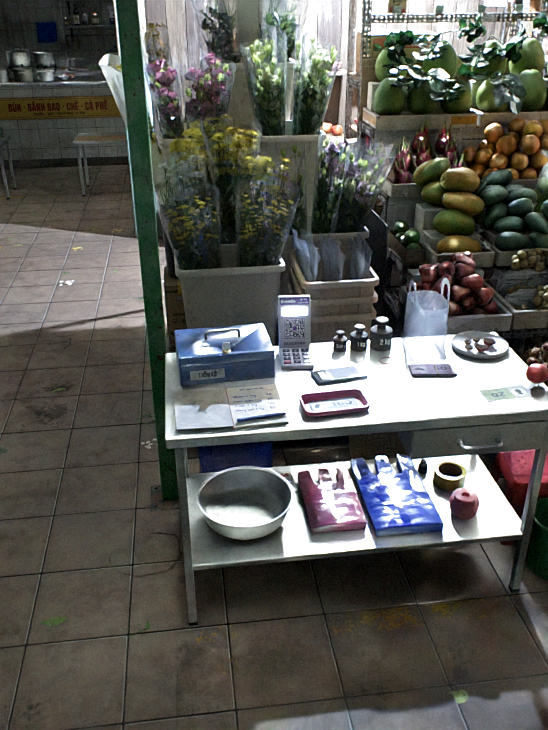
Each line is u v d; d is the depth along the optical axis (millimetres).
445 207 3222
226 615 2257
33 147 7751
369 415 1963
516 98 3458
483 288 2963
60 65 9389
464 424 1970
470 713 1945
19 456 3024
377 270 3130
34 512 2702
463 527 2249
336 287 2755
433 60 3502
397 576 2397
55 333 4094
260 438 1907
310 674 2058
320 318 2807
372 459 2574
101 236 5677
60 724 1924
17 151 7749
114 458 3007
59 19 9158
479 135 3641
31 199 6678
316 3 5057
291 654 2120
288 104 3527
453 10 5192
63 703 1981
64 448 3074
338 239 3108
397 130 3578
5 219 6107
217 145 2811
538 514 2417
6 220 6081
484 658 2104
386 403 2019
